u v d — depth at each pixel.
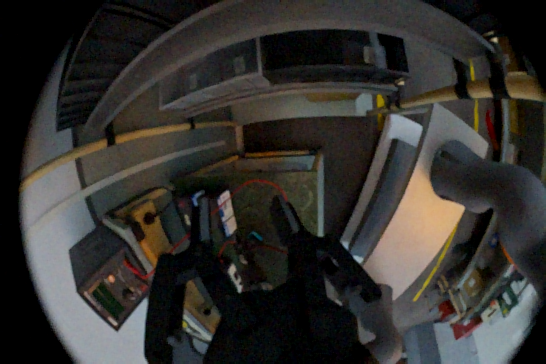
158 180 0.511
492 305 0.406
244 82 0.387
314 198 0.437
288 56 0.385
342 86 0.431
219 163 0.851
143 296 0.199
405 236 0.561
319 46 0.358
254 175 0.447
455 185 0.329
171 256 0.064
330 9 0.090
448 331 1.358
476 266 0.841
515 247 0.090
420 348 1.369
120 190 0.340
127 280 0.173
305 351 0.051
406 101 0.330
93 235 0.202
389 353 0.360
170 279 0.056
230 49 0.384
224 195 0.457
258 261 0.593
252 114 0.914
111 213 0.302
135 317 0.296
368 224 0.972
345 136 1.021
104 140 0.224
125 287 0.164
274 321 0.060
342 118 0.976
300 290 0.076
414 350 1.461
